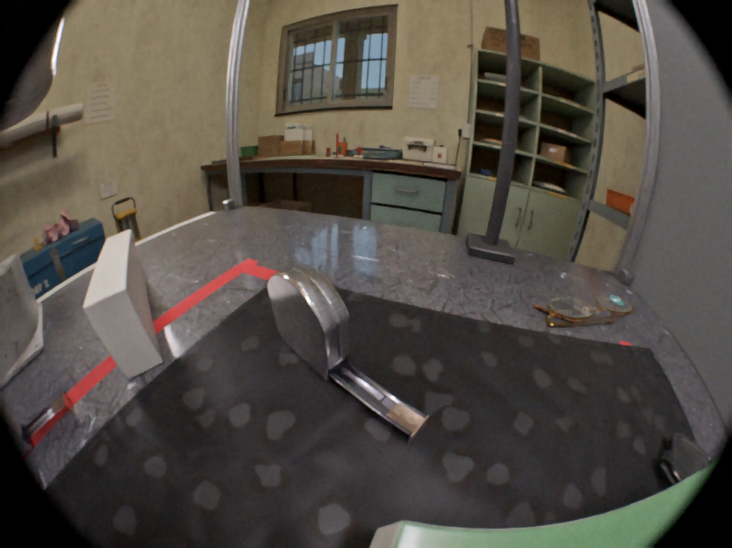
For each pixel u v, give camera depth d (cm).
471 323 16.5
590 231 100.3
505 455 7.6
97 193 74.2
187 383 9.8
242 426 8.5
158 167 112.9
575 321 15.6
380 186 114.0
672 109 9.1
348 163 110.5
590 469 5.4
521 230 124.8
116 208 89.9
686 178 10.0
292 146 164.5
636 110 32.2
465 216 133.9
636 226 20.6
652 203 17.7
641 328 14.1
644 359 10.5
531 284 22.2
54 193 45.0
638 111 31.9
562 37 81.2
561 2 63.2
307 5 124.4
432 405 10.6
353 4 117.6
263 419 9.1
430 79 134.4
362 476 7.2
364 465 7.7
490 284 21.9
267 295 18.3
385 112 155.9
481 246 27.7
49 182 39.9
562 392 10.2
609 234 81.3
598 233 91.8
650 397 7.3
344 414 10.0
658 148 14.3
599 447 6.2
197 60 104.0
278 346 13.6
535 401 10.0
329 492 6.5
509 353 13.6
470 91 129.8
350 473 7.3
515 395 10.6
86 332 10.0
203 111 131.2
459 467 7.4
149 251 24.4
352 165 110.5
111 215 87.4
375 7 117.4
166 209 128.5
